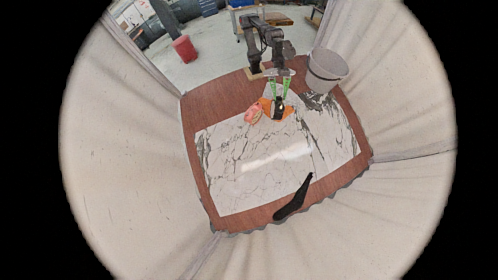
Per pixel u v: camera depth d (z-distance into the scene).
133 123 0.323
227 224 0.598
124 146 0.254
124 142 0.258
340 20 0.393
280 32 0.321
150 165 0.360
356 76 0.574
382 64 0.327
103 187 0.115
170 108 0.683
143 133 0.371
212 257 0.360
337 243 0.242
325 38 0.630
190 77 1.832
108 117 0.183
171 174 0.474
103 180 0.122
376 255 0.091
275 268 0.231
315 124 0.709
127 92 0.278
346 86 0.713
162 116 0.539
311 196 0.618
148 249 0.151
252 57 0.644
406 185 0.202
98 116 0.135
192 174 0.668
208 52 1.972
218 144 0.706
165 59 2.095
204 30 2.276
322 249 0.243
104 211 0.085
